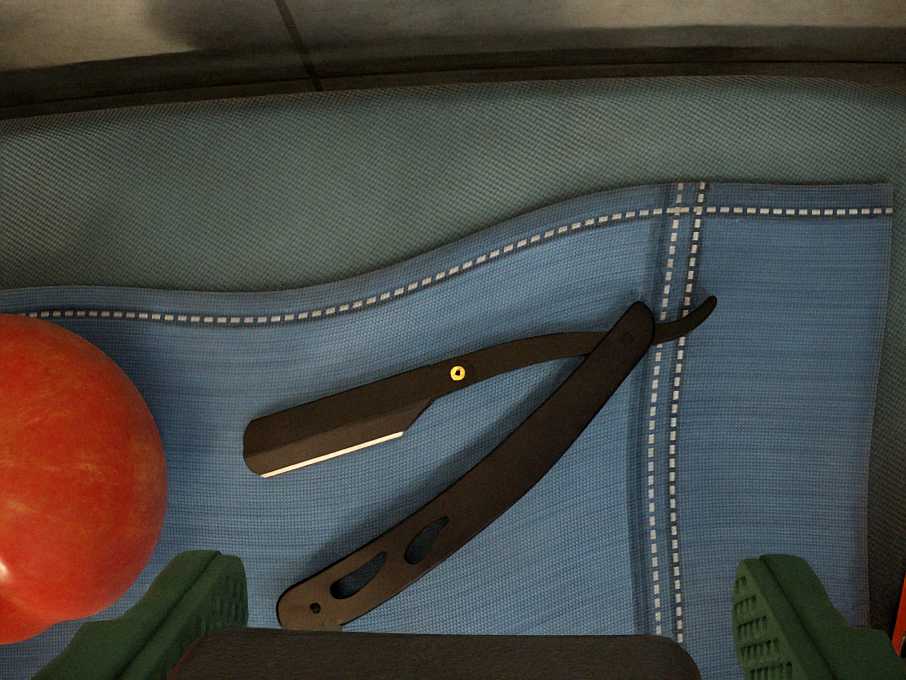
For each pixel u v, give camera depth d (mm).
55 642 303
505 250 310
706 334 305
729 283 306
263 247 317
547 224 311
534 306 308
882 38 336
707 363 304
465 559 301
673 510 300
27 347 249
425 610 300
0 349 246
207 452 307
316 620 293
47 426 240
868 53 349
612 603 298
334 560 303
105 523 245
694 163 314
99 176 322
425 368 303
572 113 318
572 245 310
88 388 251
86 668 132
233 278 316
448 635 68
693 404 303
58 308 314
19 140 325
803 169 313
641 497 301
